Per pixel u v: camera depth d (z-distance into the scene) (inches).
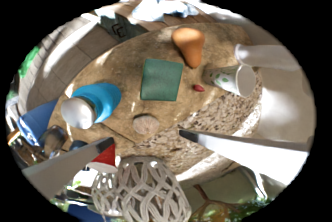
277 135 12.53
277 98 8.87
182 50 4.91
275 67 2.70
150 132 8.07
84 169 6.78
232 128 15.90
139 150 13.47
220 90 8.80
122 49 4.75
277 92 8.04
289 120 6.98
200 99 9.01
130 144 10.72
